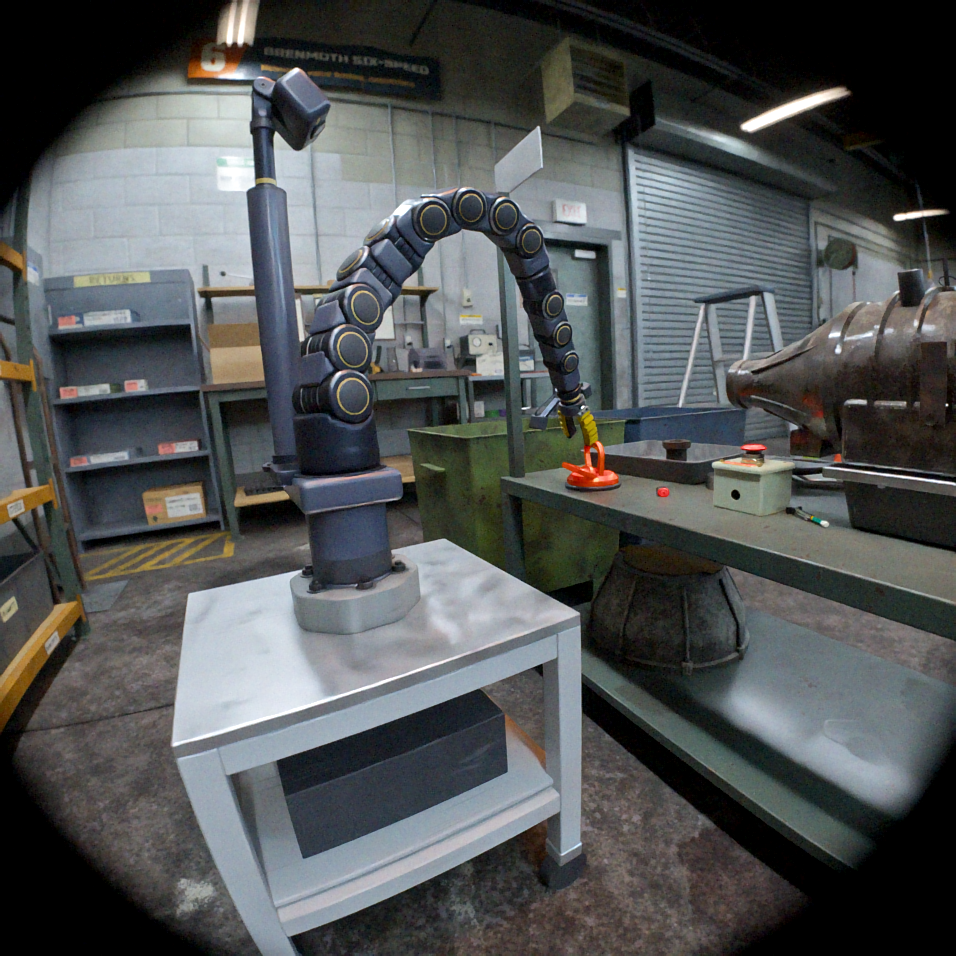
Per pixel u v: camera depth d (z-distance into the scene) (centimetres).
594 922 58.3
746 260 494.3
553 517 145.4
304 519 307.2
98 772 88.7
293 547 247.3
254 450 323.6
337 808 50.8
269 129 56.6
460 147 350.8
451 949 55.9
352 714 43.9
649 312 410.9
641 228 427.5
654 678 96.0
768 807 61.0
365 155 323.3
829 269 576.2
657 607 99.4
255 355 263.9
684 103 382.9
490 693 115.3
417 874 50.3
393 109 325.0
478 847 54.1
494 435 130.7
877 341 54.9
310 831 49.6
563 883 63.8
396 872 49.4
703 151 420.5
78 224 255.9
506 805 57.3
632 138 398.4
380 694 44.8
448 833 53.5
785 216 515.7
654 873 65.0
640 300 435.8
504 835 55.8
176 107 266.2
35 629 126.2
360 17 301.8
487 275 376.6
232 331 252.4
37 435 138.6
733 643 98.5
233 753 38.9
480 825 55.5
